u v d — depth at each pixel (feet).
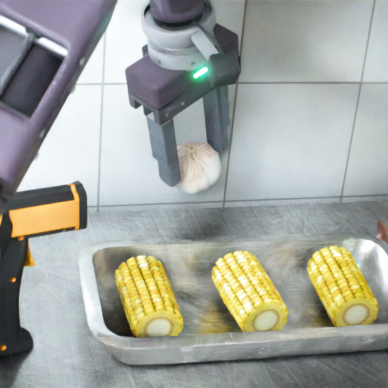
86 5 1.522
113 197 3.403
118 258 2.928
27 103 1.510
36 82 1.518
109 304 2.838
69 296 2.868
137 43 3.134
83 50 1.520
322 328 2.597
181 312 2.833
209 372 2.587
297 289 3.001
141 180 3.395
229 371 2.598
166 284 2.714
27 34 1.507
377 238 3.089
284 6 3.189
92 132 3.256
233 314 2.740
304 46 3.281
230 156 3.432
